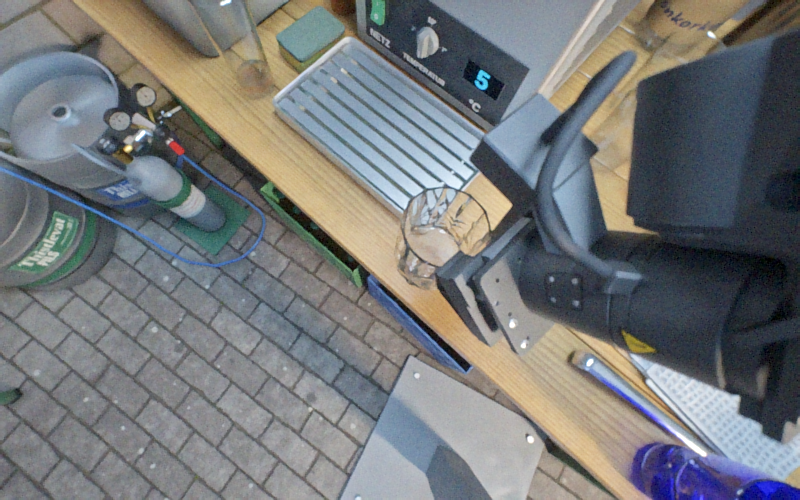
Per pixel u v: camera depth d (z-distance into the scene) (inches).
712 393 14.62
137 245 48.88
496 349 15.74
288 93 18.76
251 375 44.00
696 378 5.14
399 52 18.26
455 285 7.93
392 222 17.47
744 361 4.48
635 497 14.16
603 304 5.91
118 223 45.12
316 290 46.99
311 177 18.19
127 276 47.63
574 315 6.56
